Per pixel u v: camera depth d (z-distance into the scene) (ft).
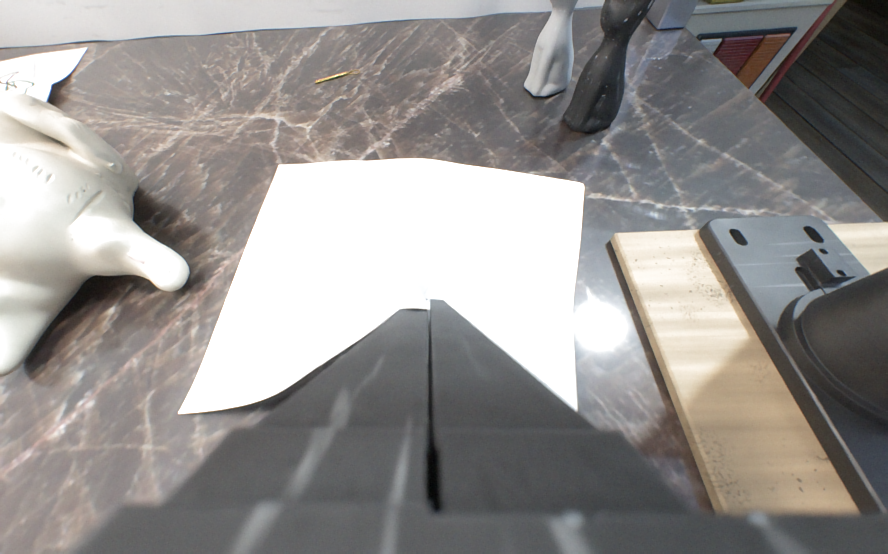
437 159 0.930
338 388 0.175
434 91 1.134
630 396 0.555
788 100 5.120
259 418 0.568
